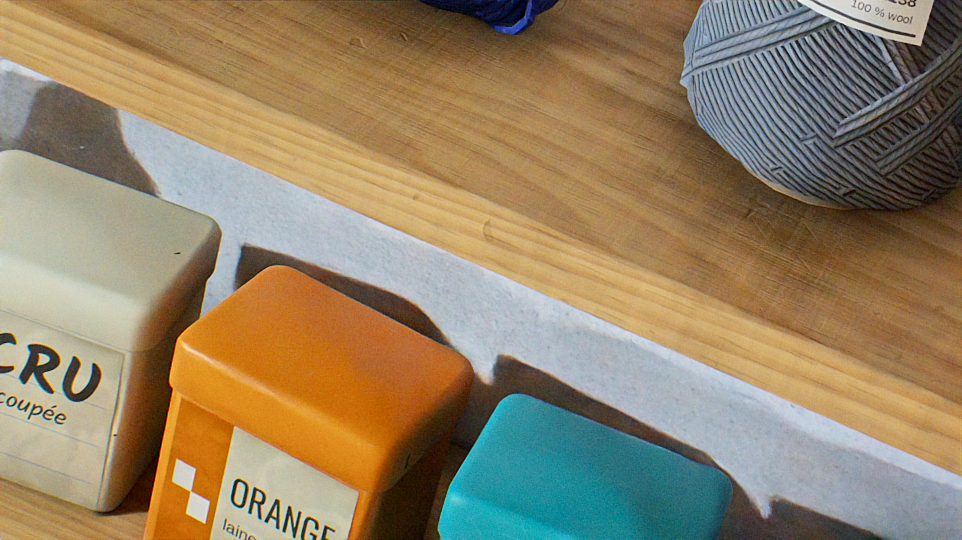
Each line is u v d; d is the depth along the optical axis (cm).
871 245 74.1
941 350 69.6
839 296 70.6
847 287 71.2
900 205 73.4
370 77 73.6
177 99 70.8
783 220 73.7
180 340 86.3
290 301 90.2
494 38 78.7
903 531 99.1
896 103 70.9
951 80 71.7
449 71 75.6
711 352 68.8
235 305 88.8
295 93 71.2
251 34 73.7
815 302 69.8
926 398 67.3
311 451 85.2
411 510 90.6
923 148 72.1
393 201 69.9
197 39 72.3
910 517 98.7
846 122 70.9
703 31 74.2
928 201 74.4
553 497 84.5
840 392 68.0
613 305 69.1
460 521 83.2
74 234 89.7
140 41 71.1
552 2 78.1
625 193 72.1
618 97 77.7
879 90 70.7
